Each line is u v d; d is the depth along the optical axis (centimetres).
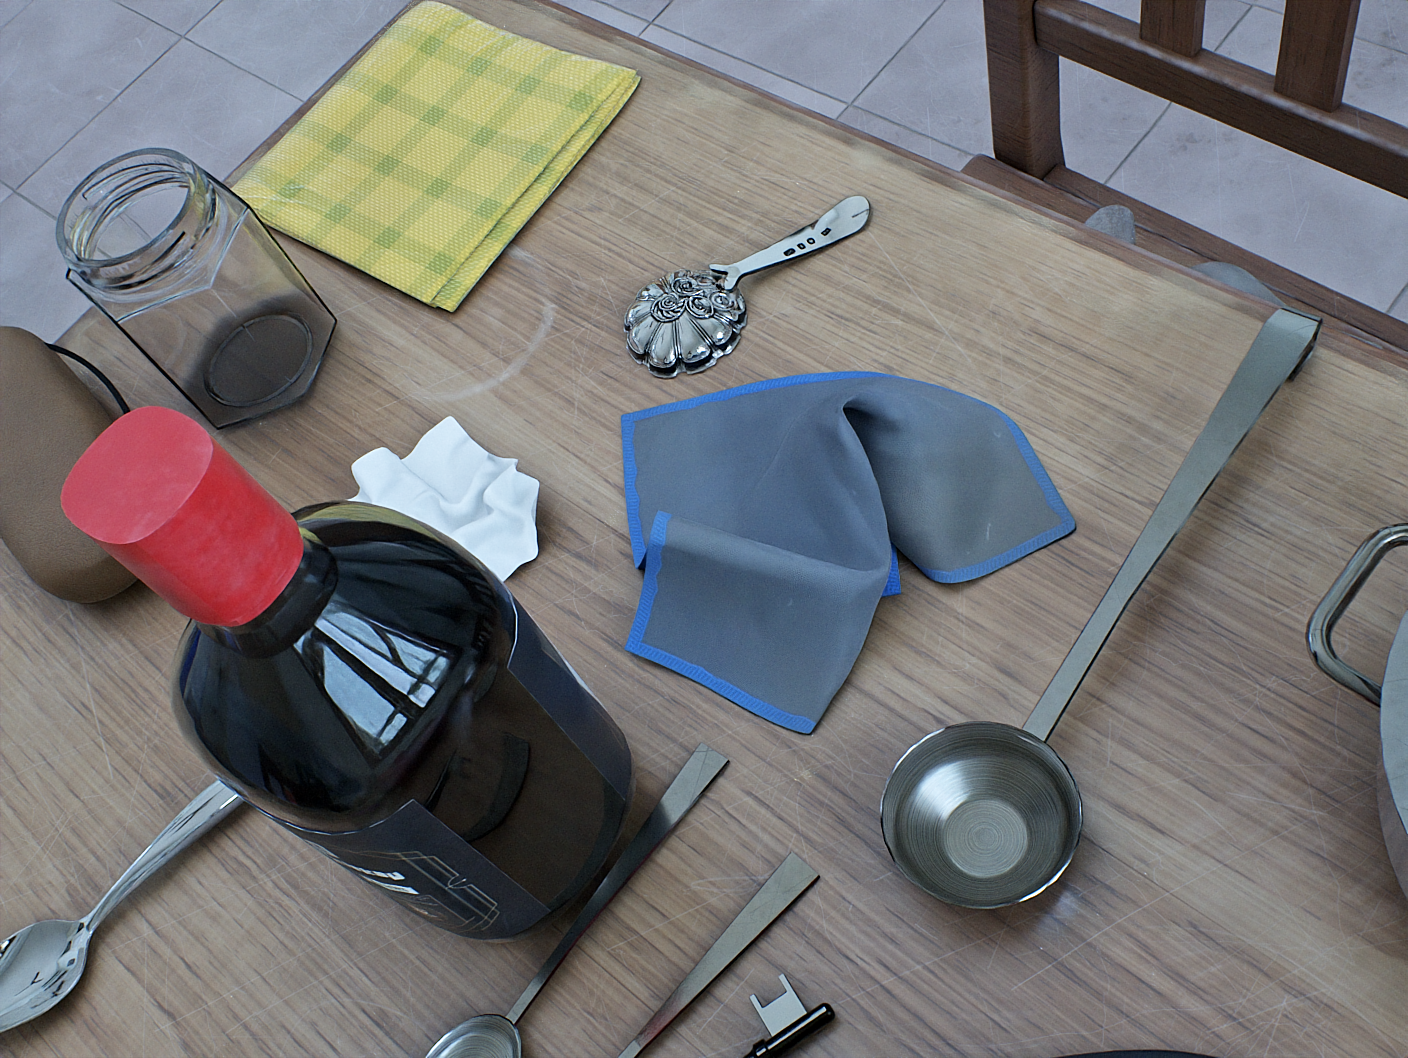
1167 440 52.8
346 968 50.7
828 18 177.0
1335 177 147.7
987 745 47.6
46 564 58.7
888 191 61.8
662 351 59.4
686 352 59.3
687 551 50.0
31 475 60.5
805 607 50.1
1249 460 51.6
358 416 62.9
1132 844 46.2
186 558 33.4
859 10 176.4
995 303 57.6
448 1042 47.9
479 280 65.1
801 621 50.4
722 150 65.3
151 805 55.9
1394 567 48.5
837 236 61.0
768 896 47.9
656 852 50.0
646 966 48.1
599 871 50.1
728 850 49.4
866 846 48.3
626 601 55.1
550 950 49.2
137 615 60.6
